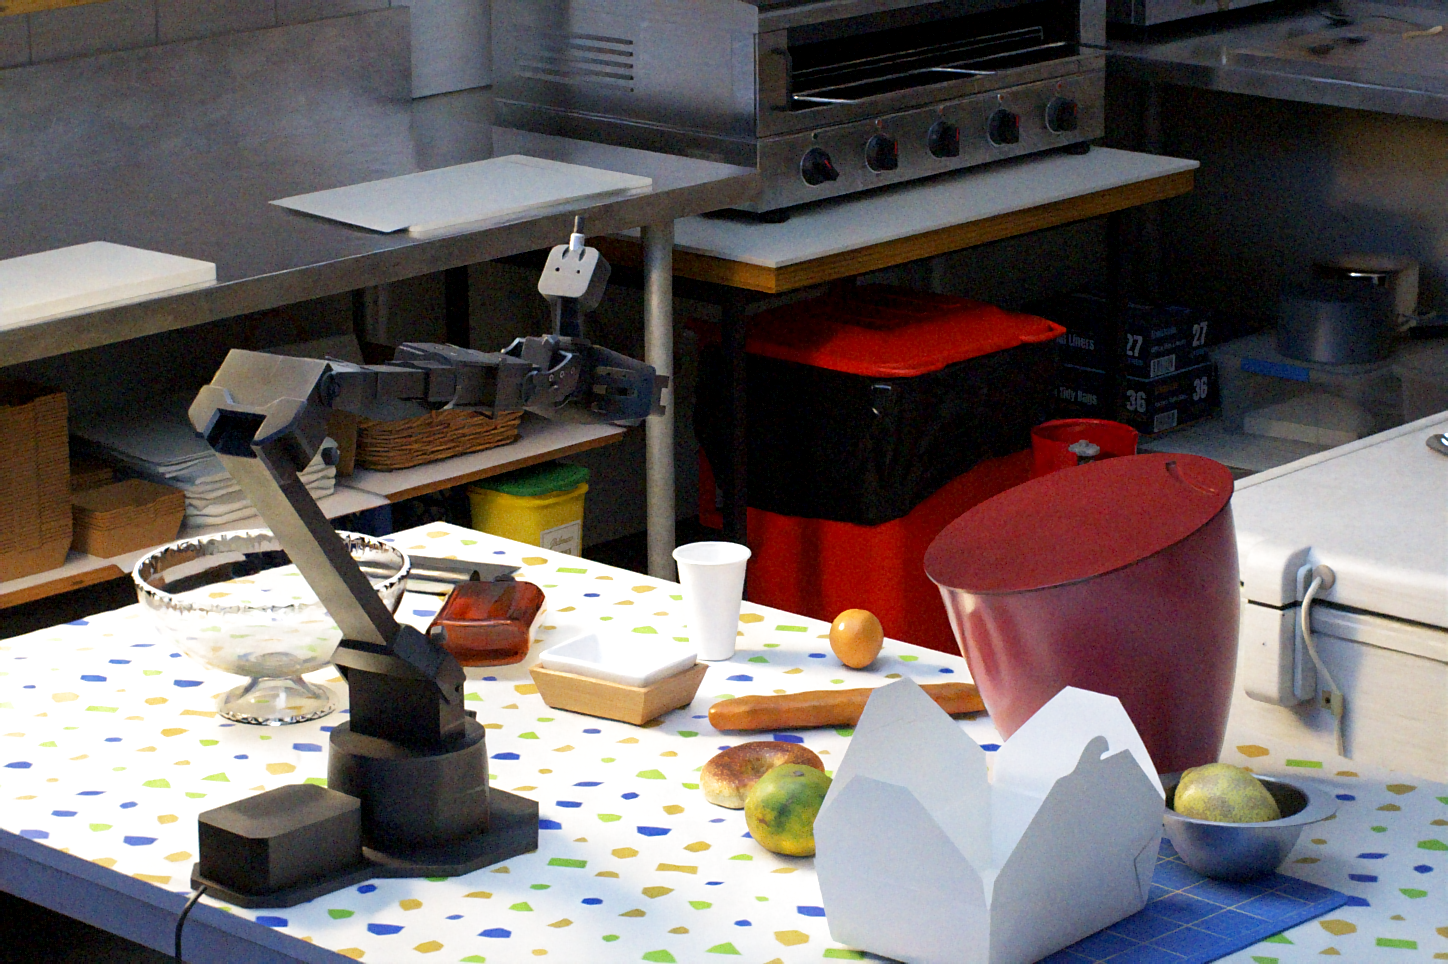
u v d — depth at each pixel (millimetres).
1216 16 6810
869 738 3048
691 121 5825
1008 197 5975
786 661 3697
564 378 3325
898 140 5970
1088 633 3185
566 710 3565
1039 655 3205
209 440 3015
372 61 5894
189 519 5101
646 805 3327
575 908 3104
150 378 5752
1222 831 3103
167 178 5493
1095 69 6291
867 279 6870
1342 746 3827
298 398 3005
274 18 5801
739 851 3222
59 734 3511
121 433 5204
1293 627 3804
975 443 5943
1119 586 3172
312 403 3009
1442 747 3751
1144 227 7293
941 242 5821
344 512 5196
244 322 5864
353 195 5327
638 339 6415
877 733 3055
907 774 3084
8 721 3546
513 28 6032
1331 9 6876
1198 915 3074
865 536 5906
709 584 3668
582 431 5565
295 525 3068
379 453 5348
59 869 3242
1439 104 6083
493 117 6162
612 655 3606
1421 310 7041
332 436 5358
